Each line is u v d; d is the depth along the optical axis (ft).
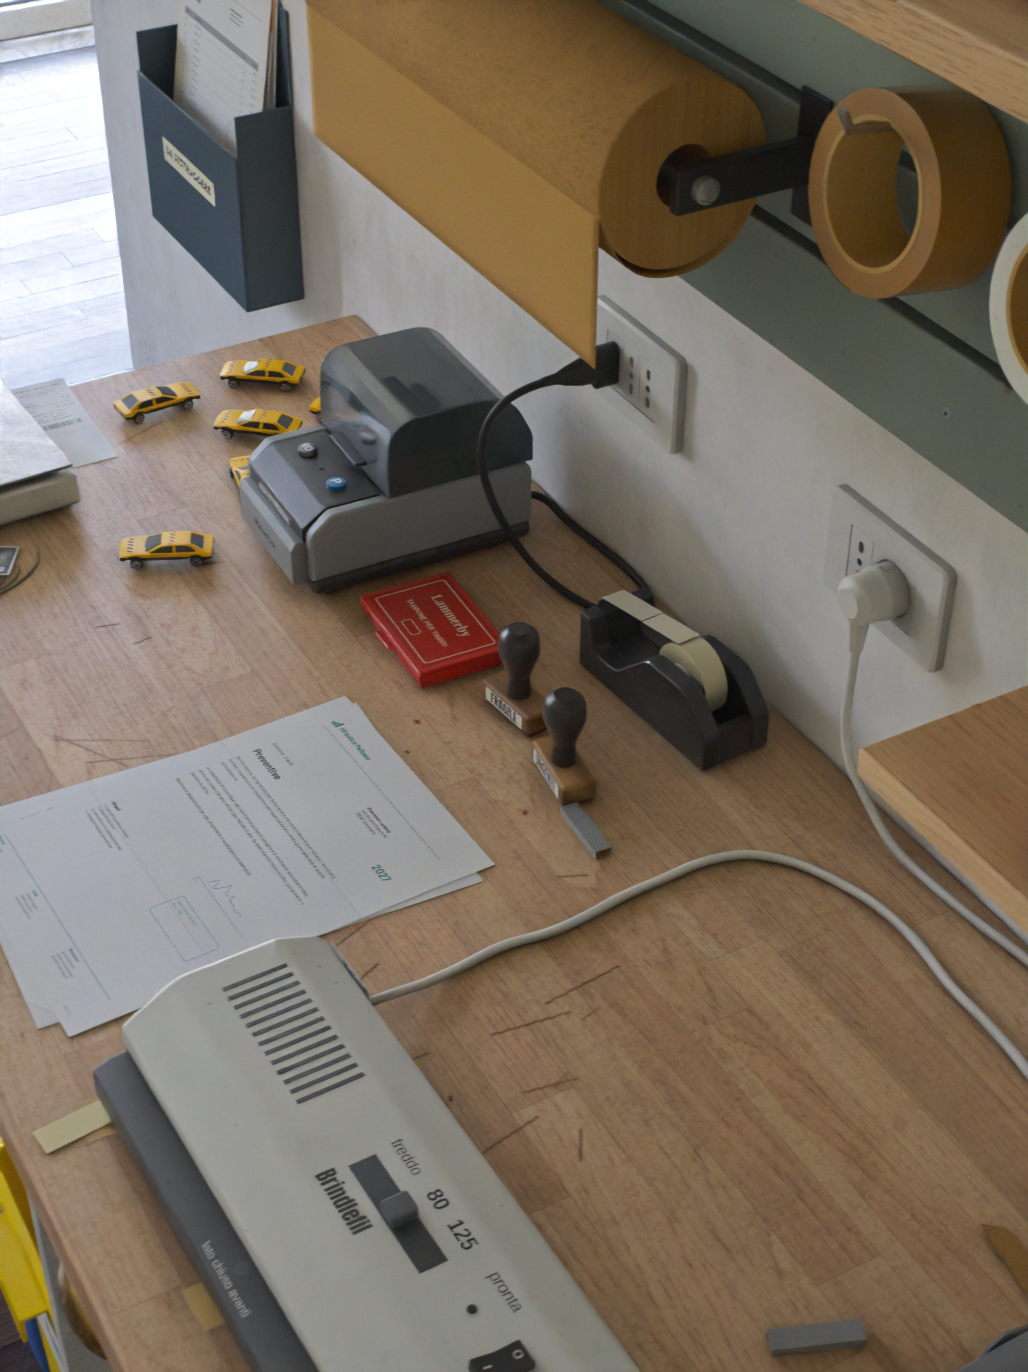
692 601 5.259
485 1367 3.294
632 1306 3.702
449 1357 3.332
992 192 3.581
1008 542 4.083
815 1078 4.120
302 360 6.359
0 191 14.215
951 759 3.081
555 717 4.661
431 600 5.288
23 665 5.157
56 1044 4.181
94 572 5.472
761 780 4.827
